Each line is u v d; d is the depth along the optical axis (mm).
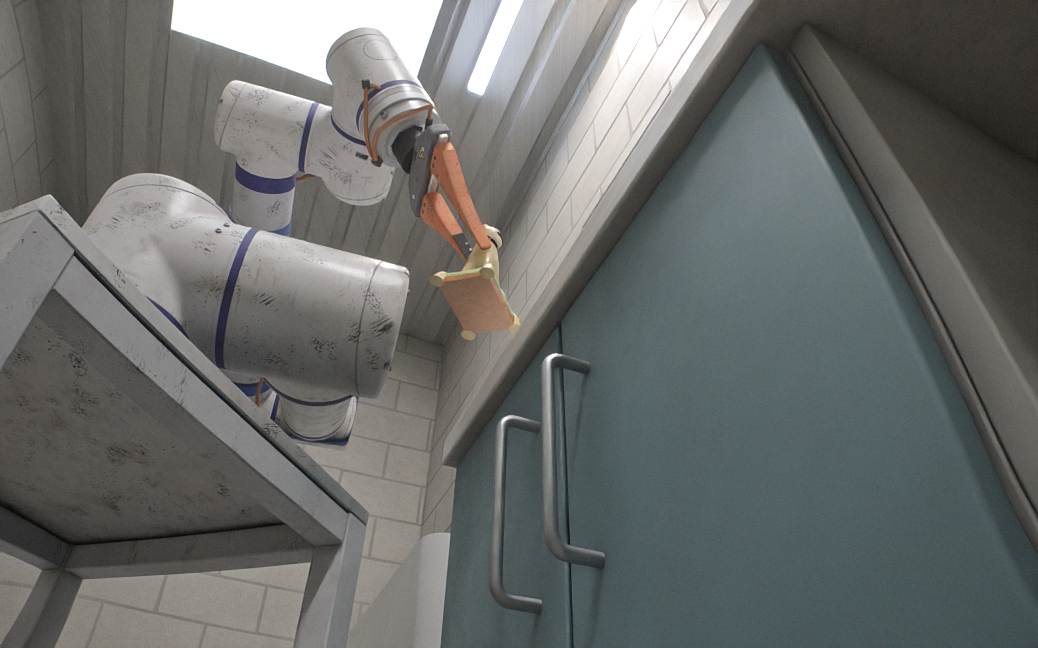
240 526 663
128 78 2977
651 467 377
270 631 2915
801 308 297
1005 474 204
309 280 674
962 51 396
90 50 2865
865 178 310
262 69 2959
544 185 3139
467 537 663
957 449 204
